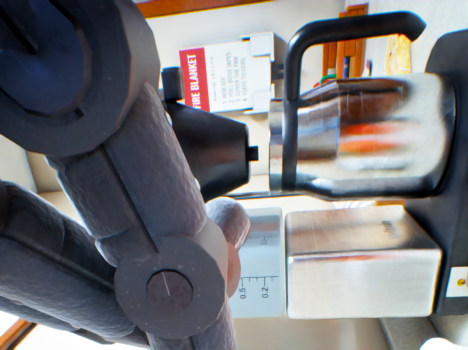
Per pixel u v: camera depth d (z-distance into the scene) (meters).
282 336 0.596
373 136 0.393
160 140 0.061
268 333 0.606
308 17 1.290
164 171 0.062
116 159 0.059
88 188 0.061
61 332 0.669
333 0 1.262
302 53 0.391
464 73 0.371
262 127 1.466
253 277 0.453
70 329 0.109
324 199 0.459
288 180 0.440
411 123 0.387
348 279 0.440
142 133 0.059
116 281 0.069
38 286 0.072
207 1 1.293
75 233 0.075
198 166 0.436
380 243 0.442
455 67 0.390
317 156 0.412
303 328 0.609
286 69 0.401
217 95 1.387
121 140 0.058
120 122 0.056
